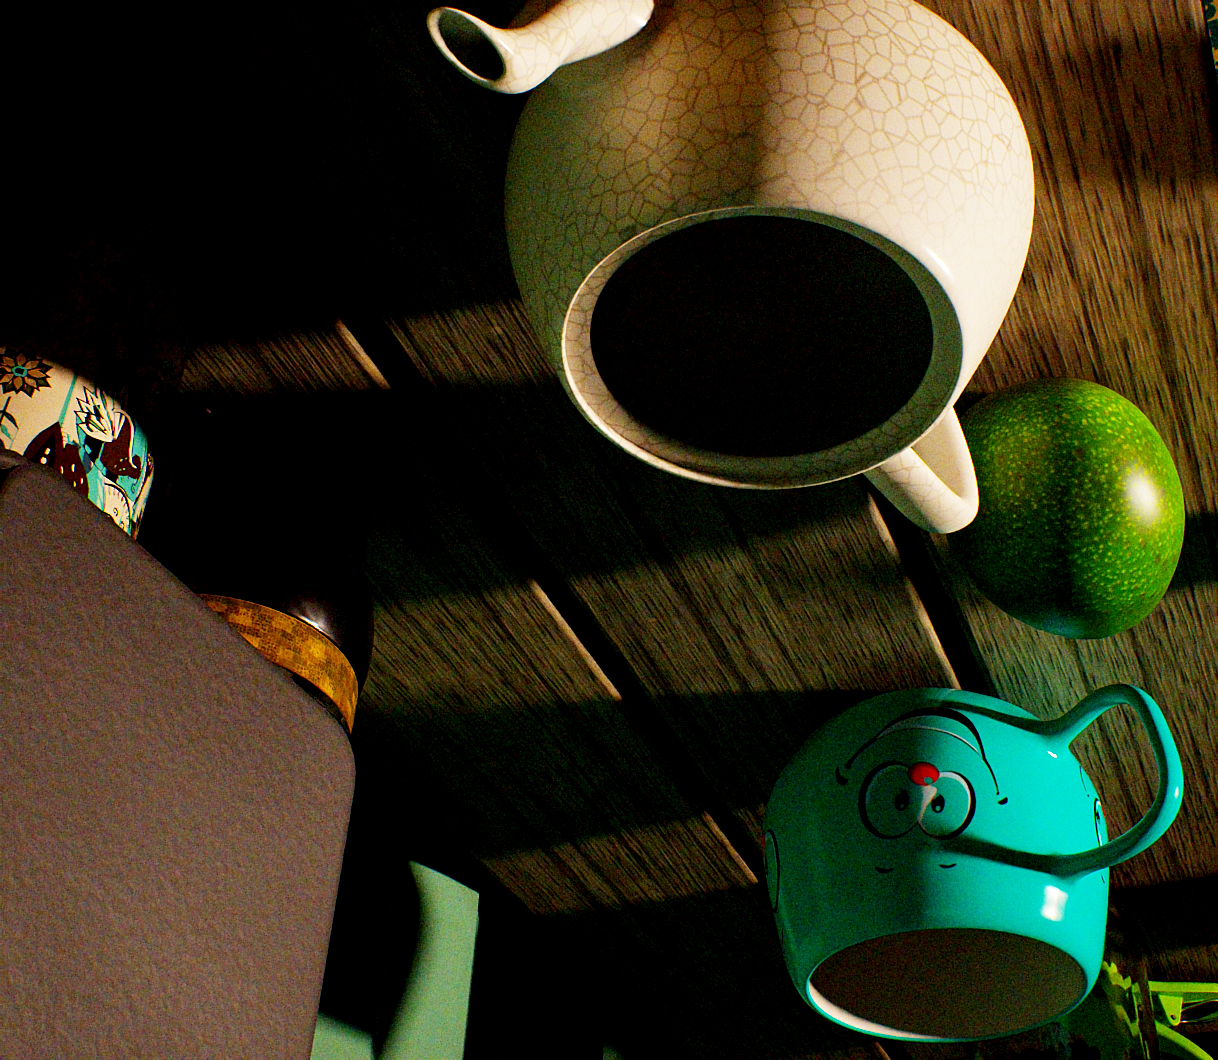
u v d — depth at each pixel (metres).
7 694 0.073
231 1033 0.081
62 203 0.444
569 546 0.572
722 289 0.462
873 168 0.349
